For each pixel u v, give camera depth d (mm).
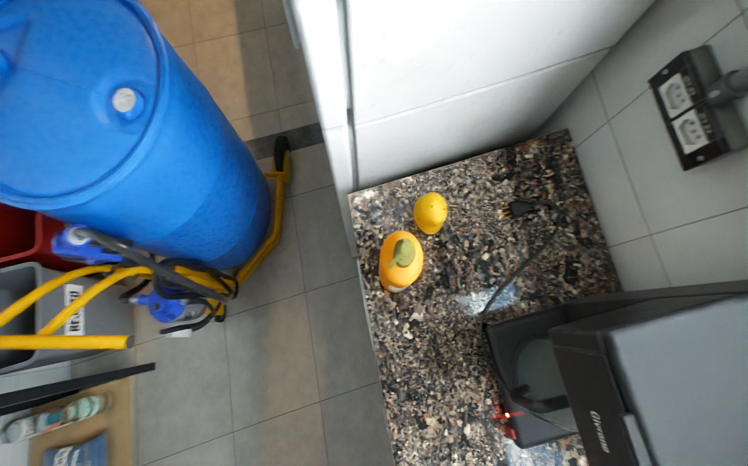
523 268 658
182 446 1439
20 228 1363
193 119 856
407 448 602
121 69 751
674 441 303
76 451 1239
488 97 579
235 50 1809
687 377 313
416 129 605
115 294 1454
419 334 639
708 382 312
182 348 1515
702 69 455
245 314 1542
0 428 1235
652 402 308
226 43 1817
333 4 337
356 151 620
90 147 715
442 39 419
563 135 718
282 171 1544
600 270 663
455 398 617
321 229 1620
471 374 625
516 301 651
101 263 868
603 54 572
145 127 739
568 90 649
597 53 565
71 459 1226
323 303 1551
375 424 1450
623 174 613
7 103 726
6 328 1256
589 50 547
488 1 388
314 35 358
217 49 1810
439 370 627
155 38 766
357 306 1547
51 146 712
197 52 1805
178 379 1490
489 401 617
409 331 640
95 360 1508
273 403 1468
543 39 483
